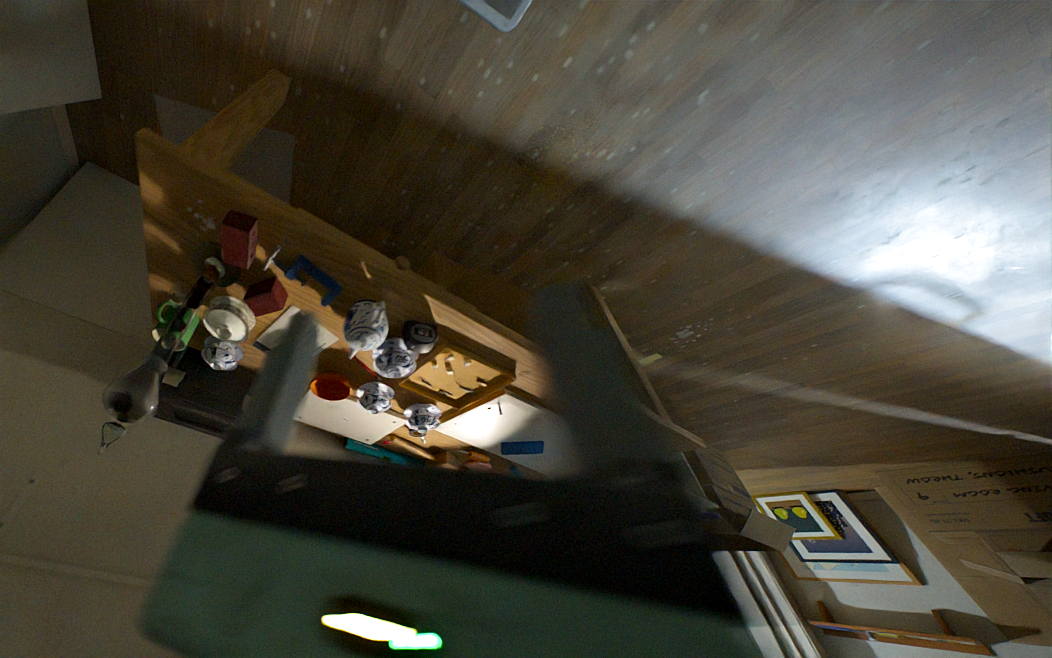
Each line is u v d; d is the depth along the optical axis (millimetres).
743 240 1049
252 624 59
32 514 762
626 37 740
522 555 53
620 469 68
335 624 54
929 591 1930
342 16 789
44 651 669
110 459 886
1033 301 1052
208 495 81
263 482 78
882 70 717
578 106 851
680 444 863
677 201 991
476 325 633
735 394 1649
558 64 794
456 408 870
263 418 110
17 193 1031
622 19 720
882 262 1033
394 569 57
